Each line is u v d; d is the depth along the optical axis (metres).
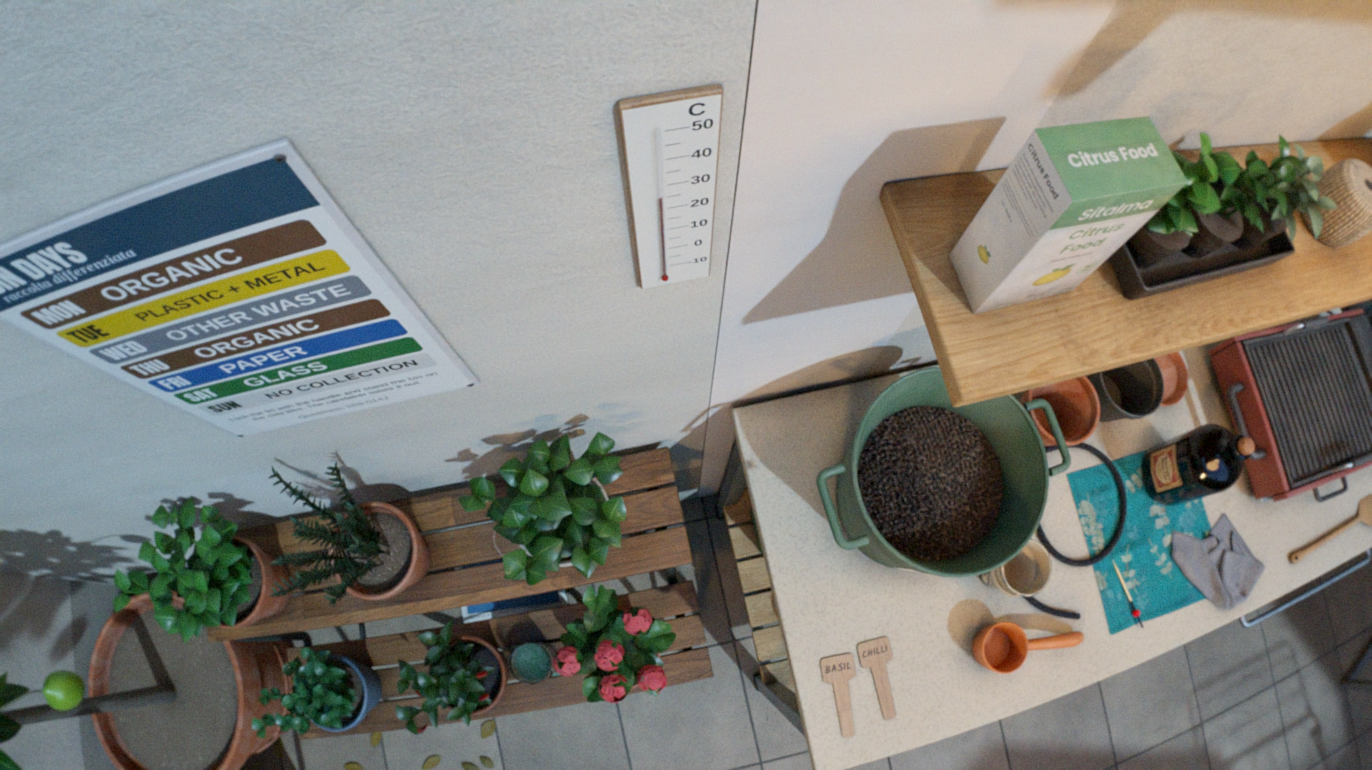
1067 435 0.977
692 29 0.352
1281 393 0.958
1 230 0.325
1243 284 0.517
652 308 0.685
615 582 1.795
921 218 0.531
